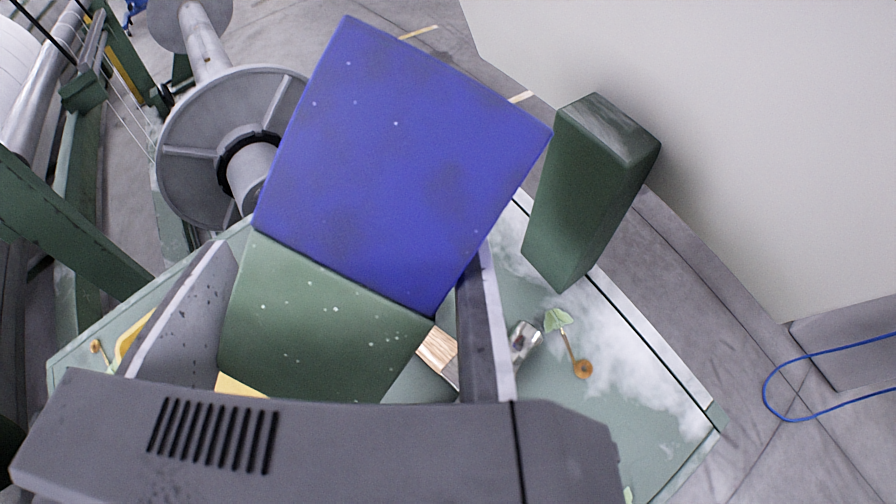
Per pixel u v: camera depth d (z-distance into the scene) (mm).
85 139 1601
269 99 805
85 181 1460
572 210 266
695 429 278
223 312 105
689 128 175
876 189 86
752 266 197
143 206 1637
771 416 1028
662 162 223
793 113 105
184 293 86
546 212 298
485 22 282
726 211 191
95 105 809
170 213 1381
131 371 64
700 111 157
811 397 1035
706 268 1362
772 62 99
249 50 2343
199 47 1130
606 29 174
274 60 2220
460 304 84
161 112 1716
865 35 62
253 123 824
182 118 686
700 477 963
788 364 1118
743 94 124
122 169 1806
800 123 104
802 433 972
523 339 307
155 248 1498
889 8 52
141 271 755
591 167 225
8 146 405
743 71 115
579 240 278
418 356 330
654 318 1272
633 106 208
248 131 798
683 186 219
